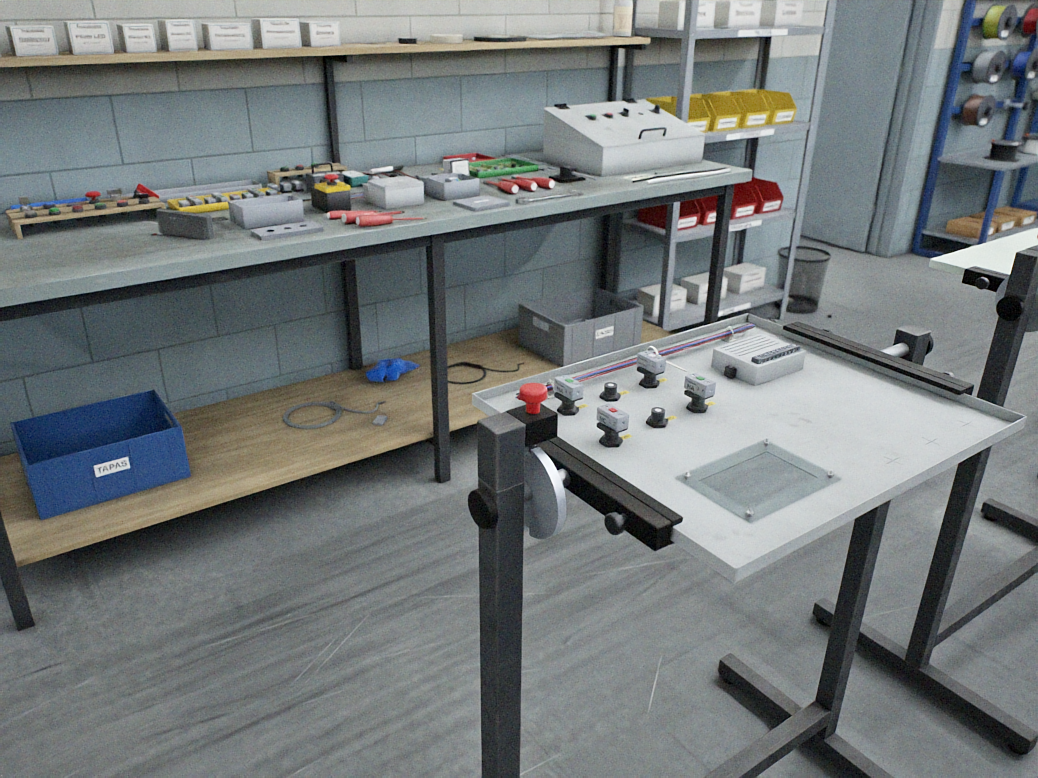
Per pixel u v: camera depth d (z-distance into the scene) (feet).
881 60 16.069
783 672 6.694
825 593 7.576
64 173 8.042
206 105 8.560
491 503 3.119
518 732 3.723
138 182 8.449
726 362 4.370
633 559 8.002
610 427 3.628
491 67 10.296
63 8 7.570
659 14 11.020
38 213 7.262
